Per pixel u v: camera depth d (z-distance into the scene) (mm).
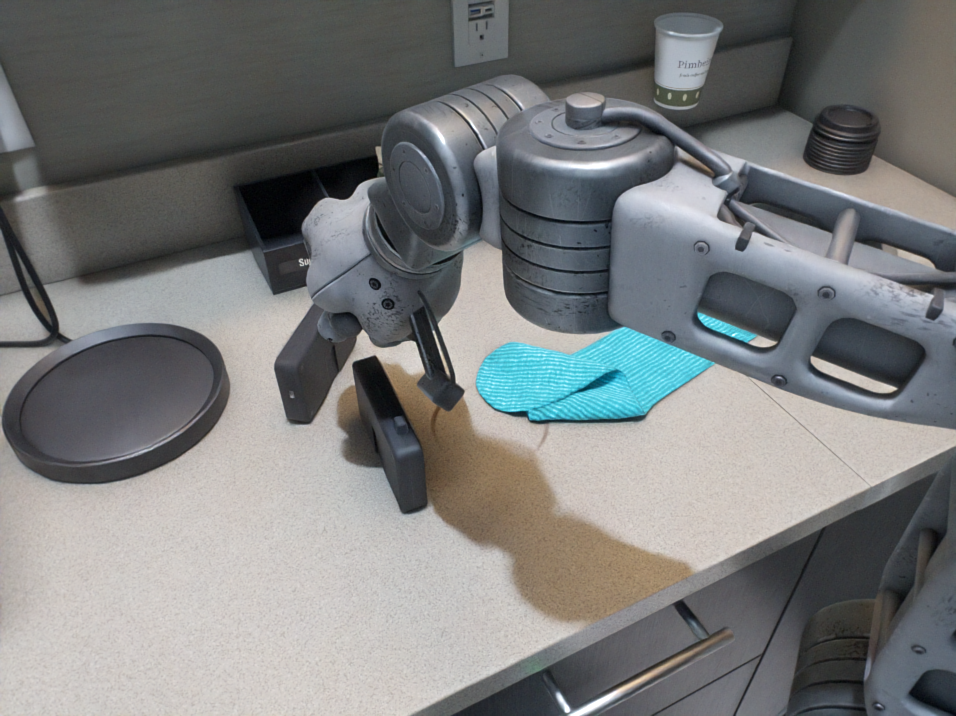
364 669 496
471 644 509
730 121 1116
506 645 508
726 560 561
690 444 642
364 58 845
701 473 619
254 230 782
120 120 769
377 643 509
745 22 1060
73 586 542
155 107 776
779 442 644
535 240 306
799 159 1026
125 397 663
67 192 768
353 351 733
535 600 533
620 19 965
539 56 944
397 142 356
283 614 525
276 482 612
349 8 805
